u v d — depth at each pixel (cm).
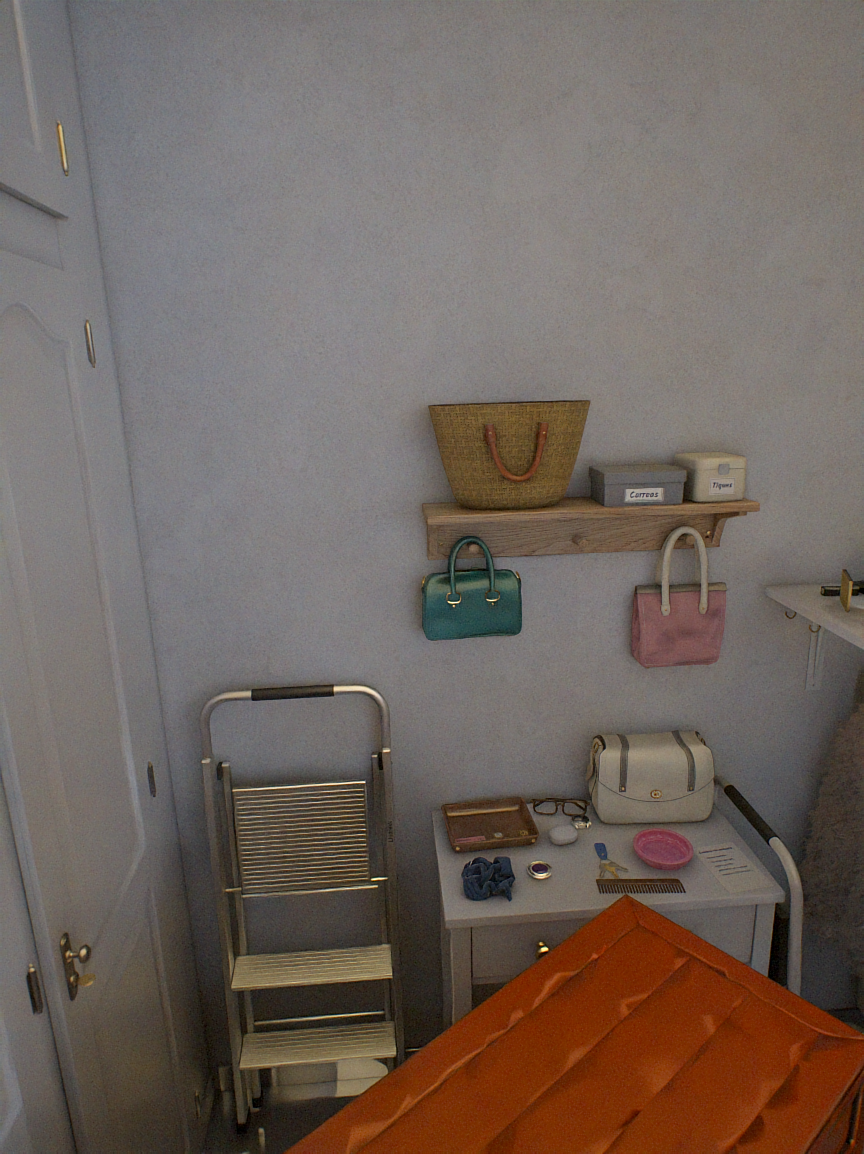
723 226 151.9
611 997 111.4
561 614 170.9
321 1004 193.7
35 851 102.1
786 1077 98.0
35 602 105.8
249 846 170.3
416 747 176.8
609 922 126.5
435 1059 102.0
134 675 145.2
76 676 118.5
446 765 178.6
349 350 152.4
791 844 192.3
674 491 150.5
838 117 148.3
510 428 144.1
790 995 110.8
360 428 156.6
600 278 152.6
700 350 158.0
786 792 188.1
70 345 122.3
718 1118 93.0
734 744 183.3
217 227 144.6
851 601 159.6
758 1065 99.9
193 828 177.7
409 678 172.1
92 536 129.5
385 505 161.2
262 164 142.4
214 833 168.4
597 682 176.1
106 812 128.2
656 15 141.1
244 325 149.6
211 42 136.6
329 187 144.4
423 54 139.8
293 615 166.0
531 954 148.8
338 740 174.7
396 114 142.0
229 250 145.9
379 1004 195.1
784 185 150.8
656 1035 104.8
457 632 161.4
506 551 164.1
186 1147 166.7
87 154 139.2
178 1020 163.1
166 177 141.7
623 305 154.3
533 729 178.0
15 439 102.2
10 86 105.6
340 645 168.7
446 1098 96.5
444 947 185.9
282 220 145.2
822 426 164.3
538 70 142.0
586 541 158.9
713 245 152.7
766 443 164.3
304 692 164.6
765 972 154.4
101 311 142.6
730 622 174.8
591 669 175.1
